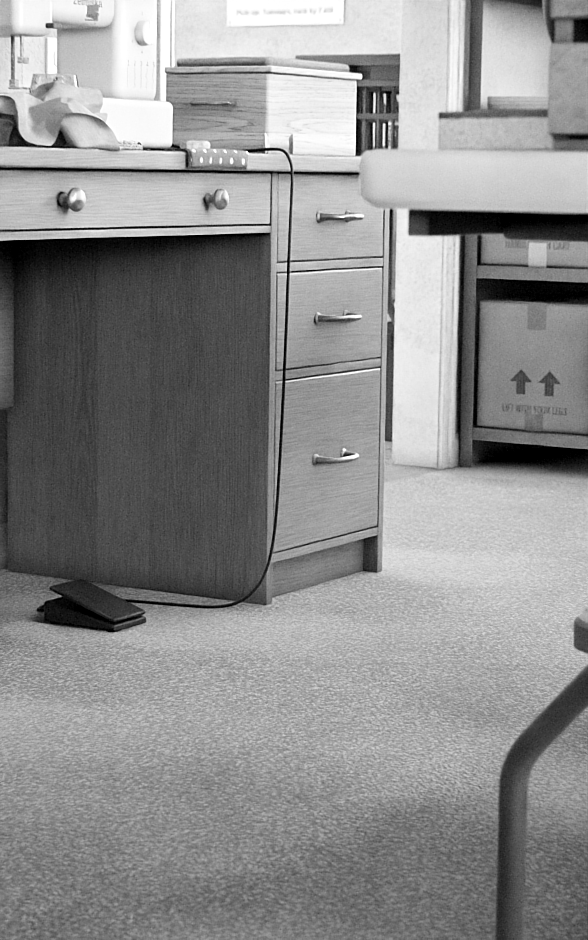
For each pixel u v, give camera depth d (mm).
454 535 4514
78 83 3689
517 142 1730
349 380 3933
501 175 1655
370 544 4079
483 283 5646
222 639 3478
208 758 2773
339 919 2183
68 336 3910
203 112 3812
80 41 3678
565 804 2594
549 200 1638
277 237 3693
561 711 1884
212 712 3009
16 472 4001
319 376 3846
